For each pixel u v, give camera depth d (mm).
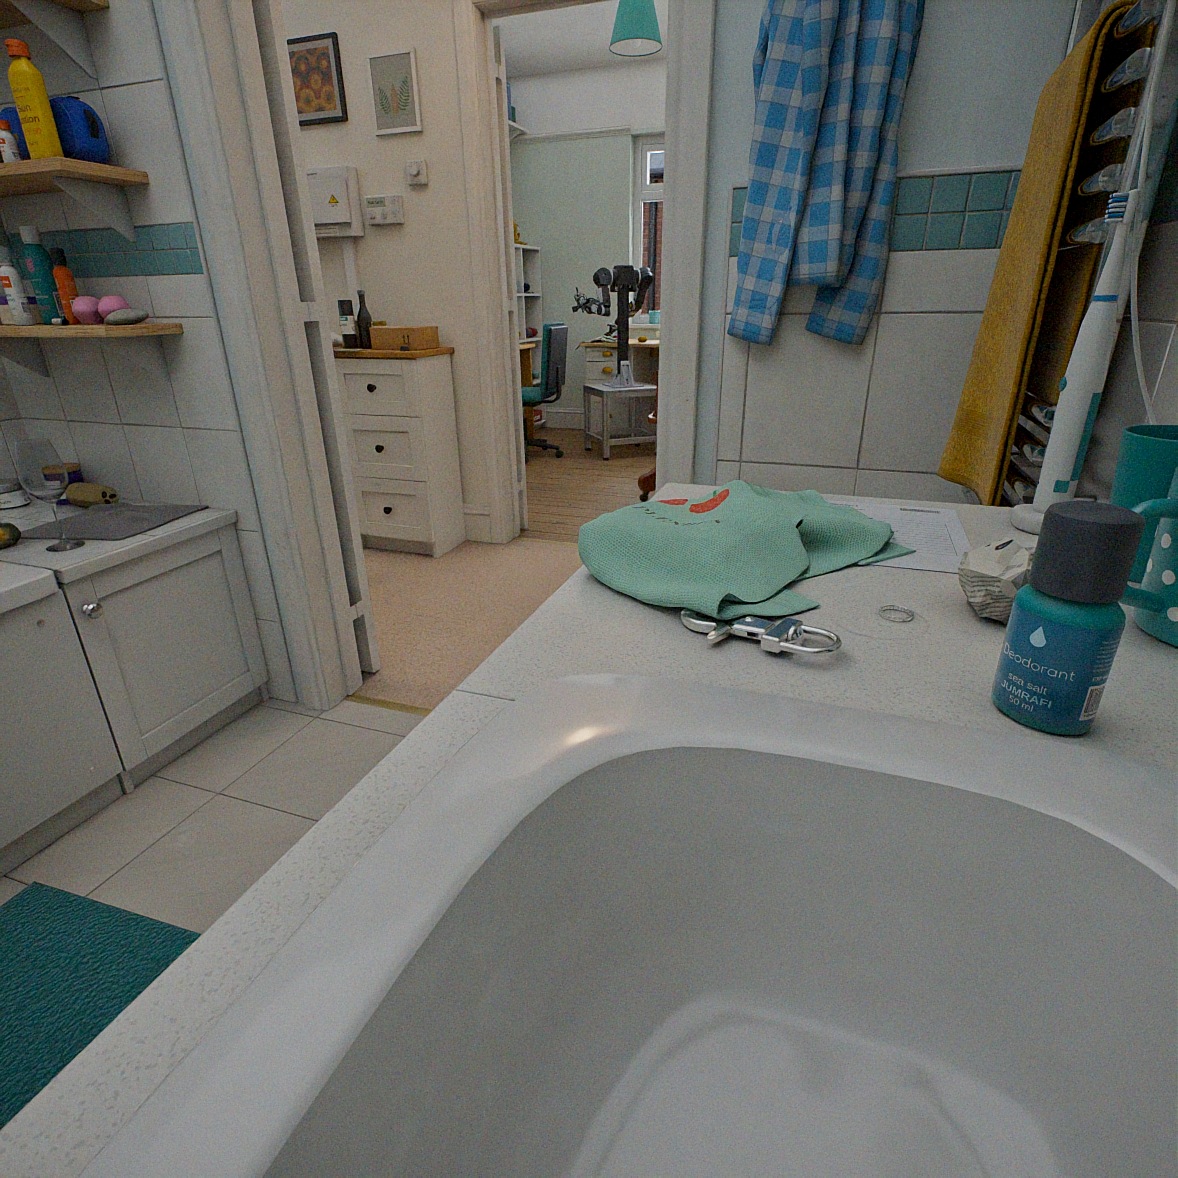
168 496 1810
